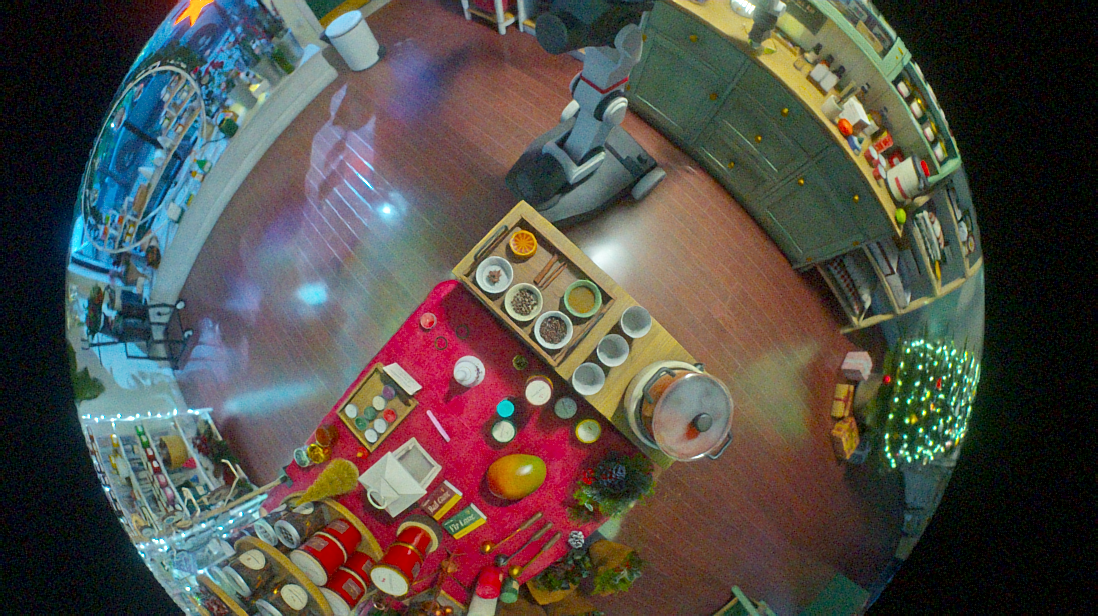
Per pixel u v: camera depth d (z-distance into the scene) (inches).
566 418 29.57
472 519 29.60
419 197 65.08
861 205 32.14
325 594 18.23
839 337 57.30
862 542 46.39
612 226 62.55
